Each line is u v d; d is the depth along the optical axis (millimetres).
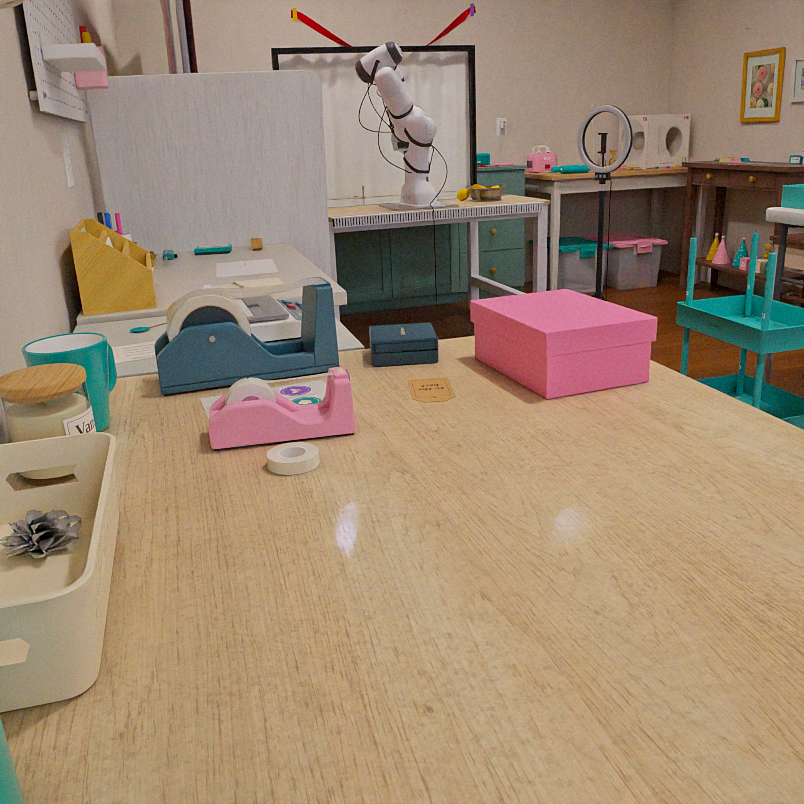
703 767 366
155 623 499
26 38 1309
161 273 1796
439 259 4710
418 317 4513
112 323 1357
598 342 874
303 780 371
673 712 402
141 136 1991
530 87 4986
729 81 4678
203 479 711
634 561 545
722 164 4365
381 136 4148
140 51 4301
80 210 1762
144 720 414
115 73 3736
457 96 4203
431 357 1028
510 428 798
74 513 637
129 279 1389
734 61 4610
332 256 3349
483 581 530
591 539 577
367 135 4116
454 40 4761
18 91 1181
